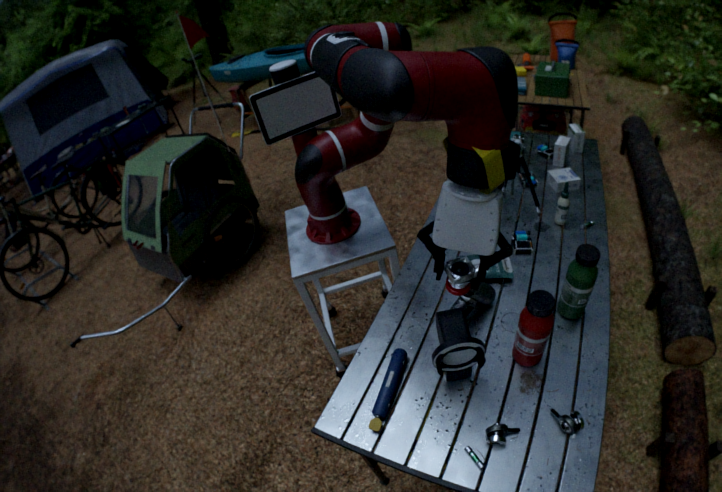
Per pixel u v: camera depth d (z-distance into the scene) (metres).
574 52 2.103
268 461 1.376
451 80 0.364
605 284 0.841
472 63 0.369
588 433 0.590
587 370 0.690
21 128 4.579
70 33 8.820
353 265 1.199
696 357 1.155
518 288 0.906
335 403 0.777
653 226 1.658
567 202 0.984
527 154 1.385
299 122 1.032
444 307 0.917
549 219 1.073
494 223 0.491
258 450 1.421
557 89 1.796
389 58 0.359
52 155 5.046
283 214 2.788
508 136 0.425
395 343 0.867
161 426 1.575
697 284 1.253
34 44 9.160
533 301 0.635
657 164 1.950
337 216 1.234
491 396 0.709
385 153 3.200
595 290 0.837
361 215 1.344
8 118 4.391
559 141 1.242
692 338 1.111
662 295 1.371
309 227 1.286
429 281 0.995
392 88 0.355
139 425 1.593
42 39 9.735
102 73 4.985
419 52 0.368
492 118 0.400
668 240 1.501
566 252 0.957
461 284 0.576
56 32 9.041
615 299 1.583
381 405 0.718
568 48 2.113
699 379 1.012
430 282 0.991
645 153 2.084
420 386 0.767
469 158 0.437
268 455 1.397
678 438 0.912
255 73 3.938
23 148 4.719
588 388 0.659
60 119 4.920
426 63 0.358
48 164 5.066
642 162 2.050
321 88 1.003
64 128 5.003
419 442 0.671
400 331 0.891
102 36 9.725
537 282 0.905
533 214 1.107
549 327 0.642
